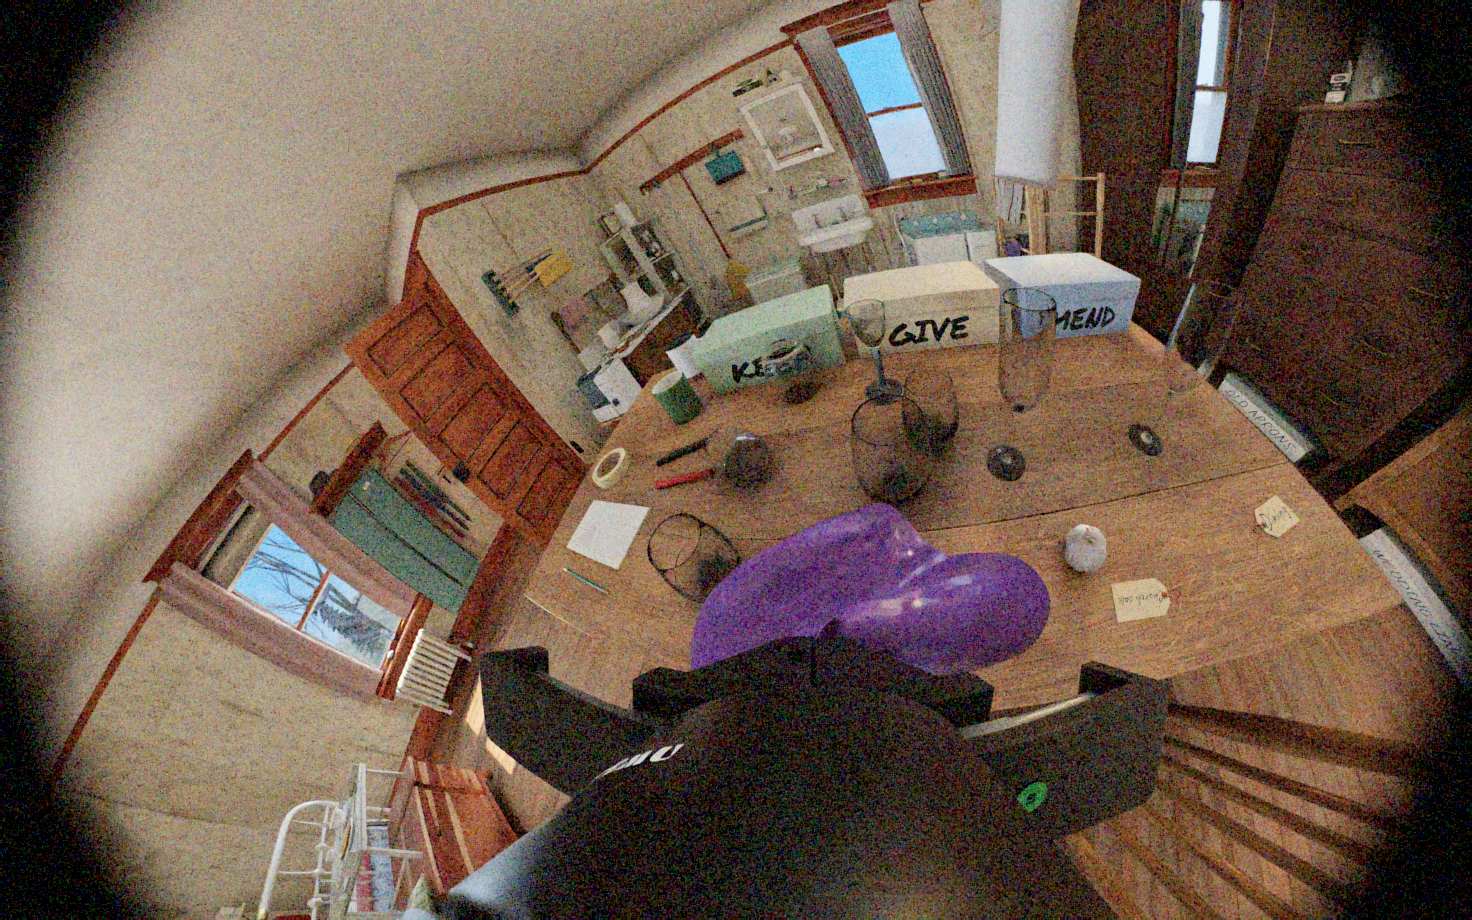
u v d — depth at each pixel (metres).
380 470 1.240
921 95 0.793
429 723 1.013
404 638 1.135
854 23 0.534
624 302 2.181
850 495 0.379
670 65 0.943
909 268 0.516
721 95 1.135
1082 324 0.289
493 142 0.838
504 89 0.517
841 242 1.603
